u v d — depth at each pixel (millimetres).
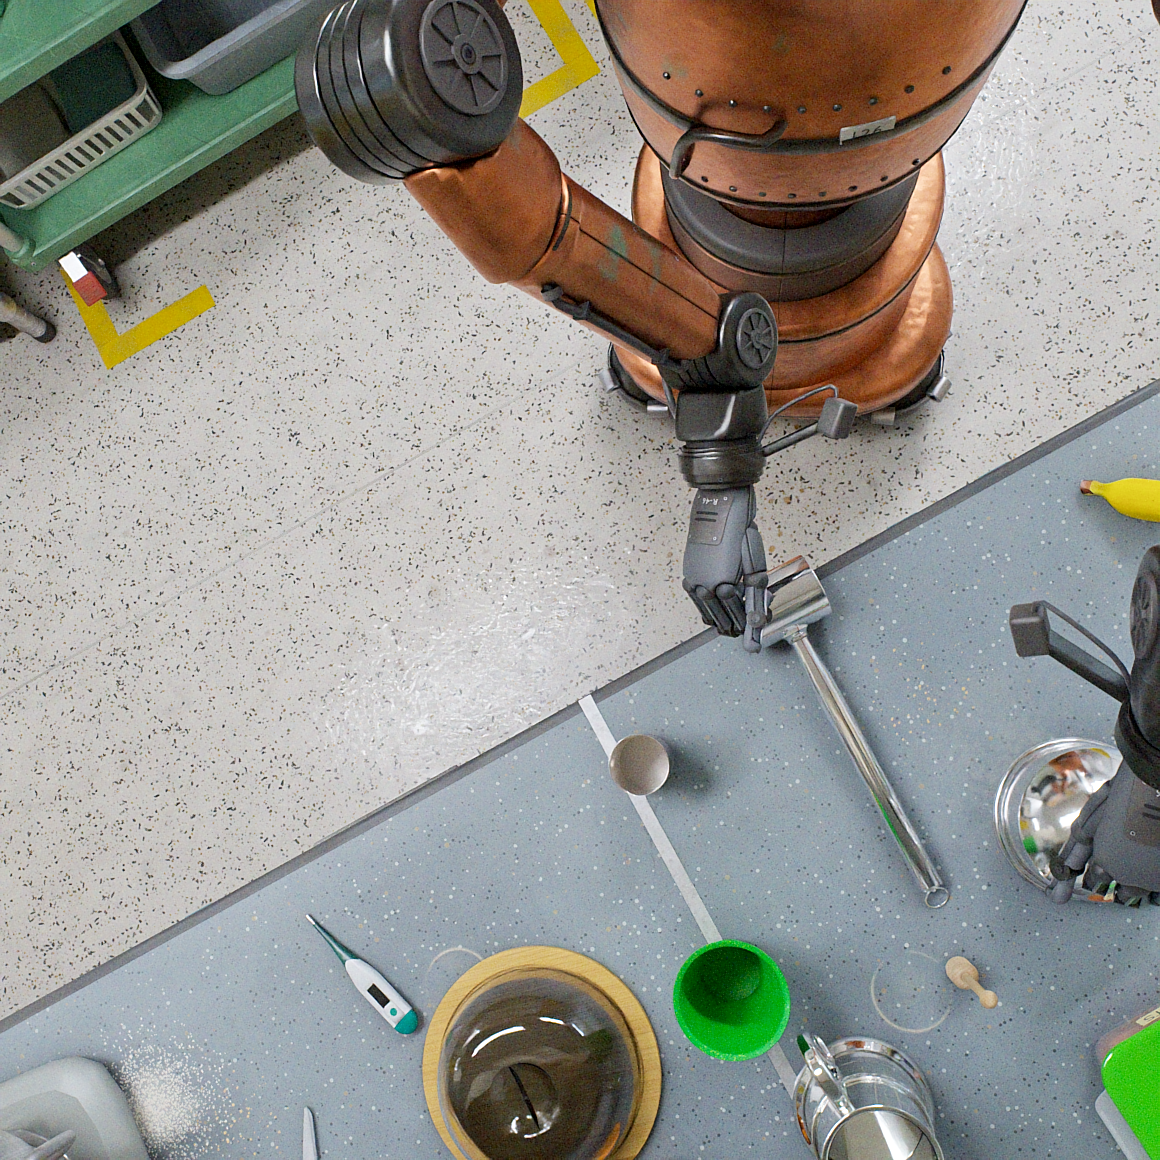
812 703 926
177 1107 970
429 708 1910
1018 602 910
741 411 791
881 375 1596
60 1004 997
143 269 2094
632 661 1865
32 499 2074
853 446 1850
